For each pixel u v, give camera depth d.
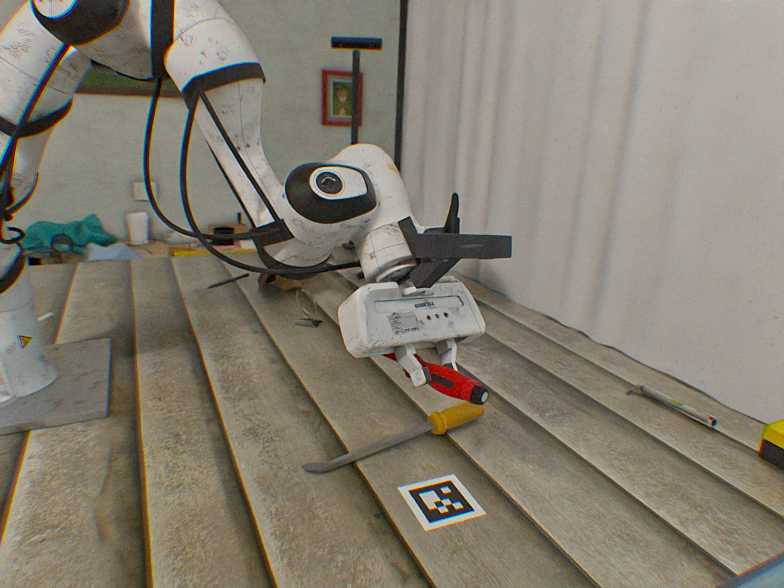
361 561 0.590
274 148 2.531
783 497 0.720
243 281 1.553
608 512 0.681
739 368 0.934
